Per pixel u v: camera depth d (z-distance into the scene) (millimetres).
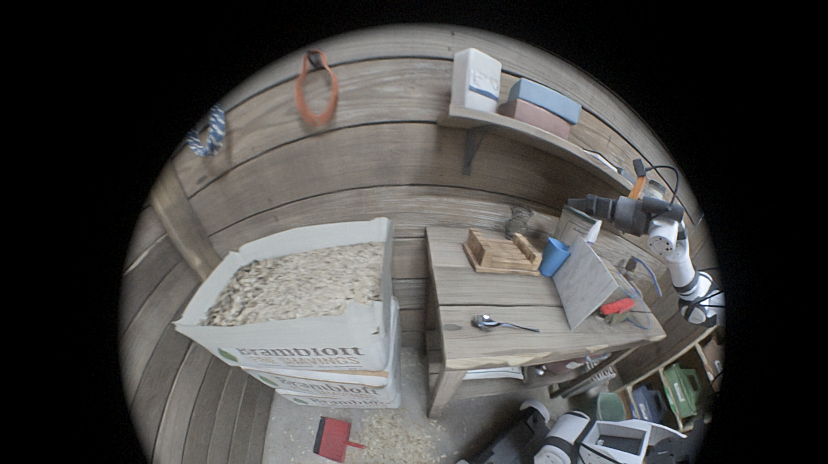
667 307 626
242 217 422
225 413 548
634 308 403
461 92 184
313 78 147
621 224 223
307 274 470
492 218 558
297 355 416
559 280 397
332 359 444
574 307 324
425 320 989
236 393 653
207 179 246
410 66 165
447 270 420
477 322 316
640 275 690
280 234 501
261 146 257
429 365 882
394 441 911
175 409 277
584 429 356
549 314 351
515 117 201
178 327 245
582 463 327
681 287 161
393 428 956
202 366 458
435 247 486
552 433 433
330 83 174
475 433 943
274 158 305
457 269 425
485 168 414
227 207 366
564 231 408
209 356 506
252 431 705
